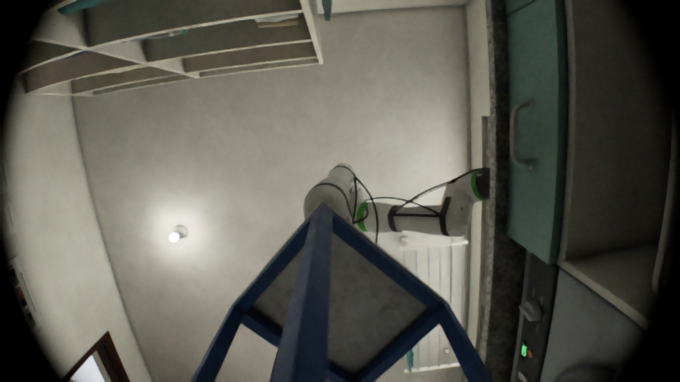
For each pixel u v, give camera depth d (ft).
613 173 1.627
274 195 7.533
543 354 2.073
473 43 6.511
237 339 8.430
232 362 8.613
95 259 7.365
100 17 2.686
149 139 7.192
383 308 2.237
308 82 6.971
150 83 5.507
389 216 3.560
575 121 1.561
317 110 7.107
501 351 2.606
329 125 7.185
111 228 7.676
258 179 7.441
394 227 3.562
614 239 1.719
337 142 7.272
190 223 7.664
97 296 7.229
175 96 6.987
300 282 1.106
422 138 7.277
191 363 8.628
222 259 7.885
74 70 3.823
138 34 2.739
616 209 1.676
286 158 7.339
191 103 7.029
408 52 6.854
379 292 2.208
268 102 7.054
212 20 2.732
